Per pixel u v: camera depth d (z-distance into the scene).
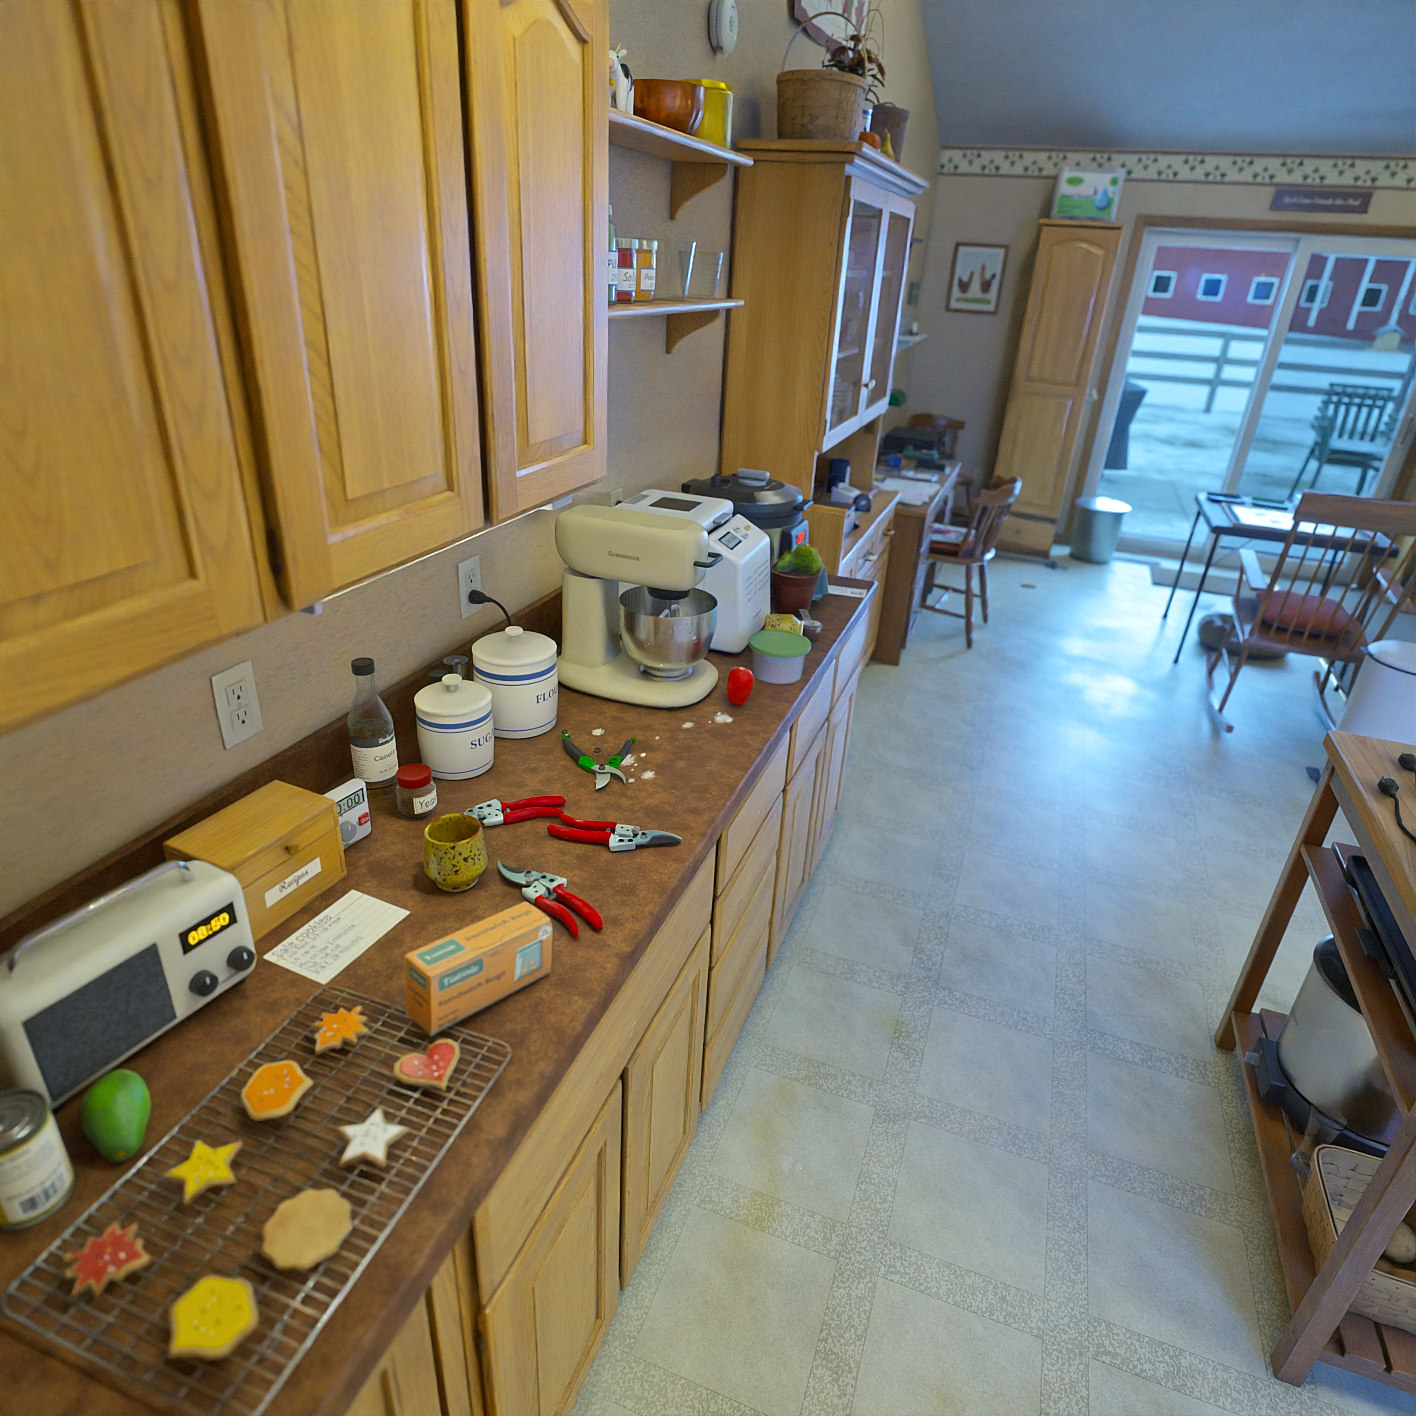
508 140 1.107
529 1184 1.043
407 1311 0.799
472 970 1.030
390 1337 0.779
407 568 1.599
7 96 0.594
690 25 2.199
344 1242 0.822
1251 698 4.280
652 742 1.689
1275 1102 1.977
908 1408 1.540
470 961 1.024
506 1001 1.094
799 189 2.595
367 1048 1.019
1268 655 4.697
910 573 4.187
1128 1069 2.228
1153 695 4.248
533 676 1.625
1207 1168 1.991
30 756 1.031
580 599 1.840
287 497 0.883
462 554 1.747
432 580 1.674
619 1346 1.602
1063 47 4.630
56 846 1.083
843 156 2.507
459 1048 1.026
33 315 0.635
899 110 3.201
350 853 1.337
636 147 1.977
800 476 2.927
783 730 1.800
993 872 2.927
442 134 0.985
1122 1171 1.972
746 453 2.958
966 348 6.230
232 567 0.838
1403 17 4.025
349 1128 0.897
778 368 2.815
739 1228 1.809
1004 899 2.804
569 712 1.779
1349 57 4.345
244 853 1.118
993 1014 2.368
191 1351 0.714
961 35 4.672
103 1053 0.936
